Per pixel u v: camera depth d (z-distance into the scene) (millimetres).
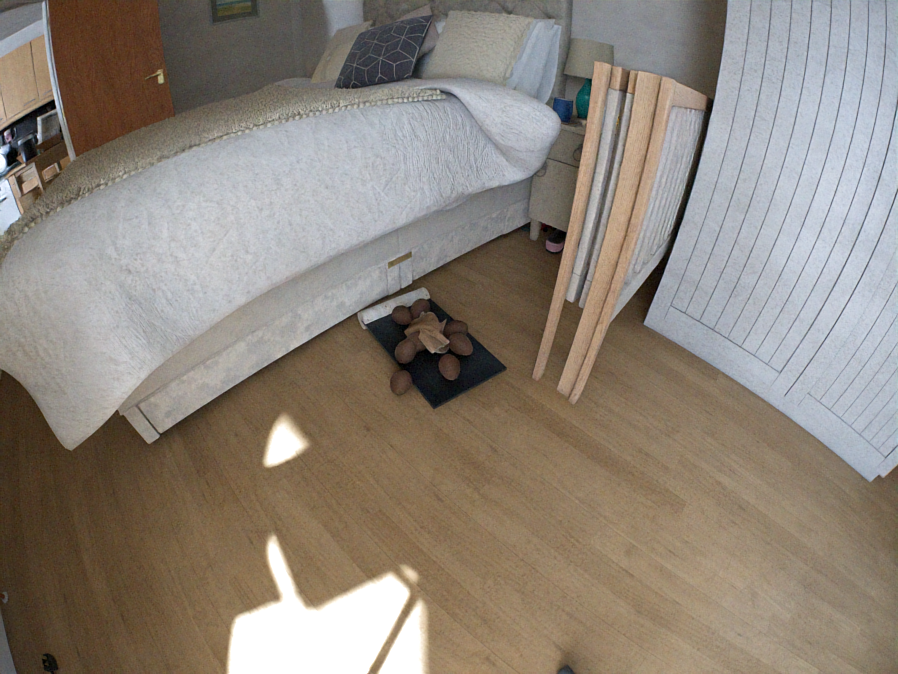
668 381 1071
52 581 543
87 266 497
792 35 384
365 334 1236
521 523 780
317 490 840
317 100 1148
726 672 445
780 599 526
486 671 550
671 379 1076
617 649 551
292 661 553
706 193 843
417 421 988
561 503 809
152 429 867
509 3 1275
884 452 582
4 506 645
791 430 886
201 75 2091
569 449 915
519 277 1479
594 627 594
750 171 708
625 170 604
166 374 836
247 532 751
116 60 1371
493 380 1089
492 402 1031
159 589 616
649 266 938
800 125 520
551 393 1050
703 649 504
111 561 636
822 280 662
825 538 595
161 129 1258
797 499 710
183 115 1442
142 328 587
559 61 1329
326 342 1210
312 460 899
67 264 475
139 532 709
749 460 834
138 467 844
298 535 756
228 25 1966
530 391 1057
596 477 852
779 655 421
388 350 1128
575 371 967
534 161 1105
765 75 520
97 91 1421
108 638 492
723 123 692
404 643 596
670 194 805
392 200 988
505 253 1619
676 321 1127
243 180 693
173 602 602
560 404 1021
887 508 562
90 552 638
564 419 983
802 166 575
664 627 565
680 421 957
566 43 1267
